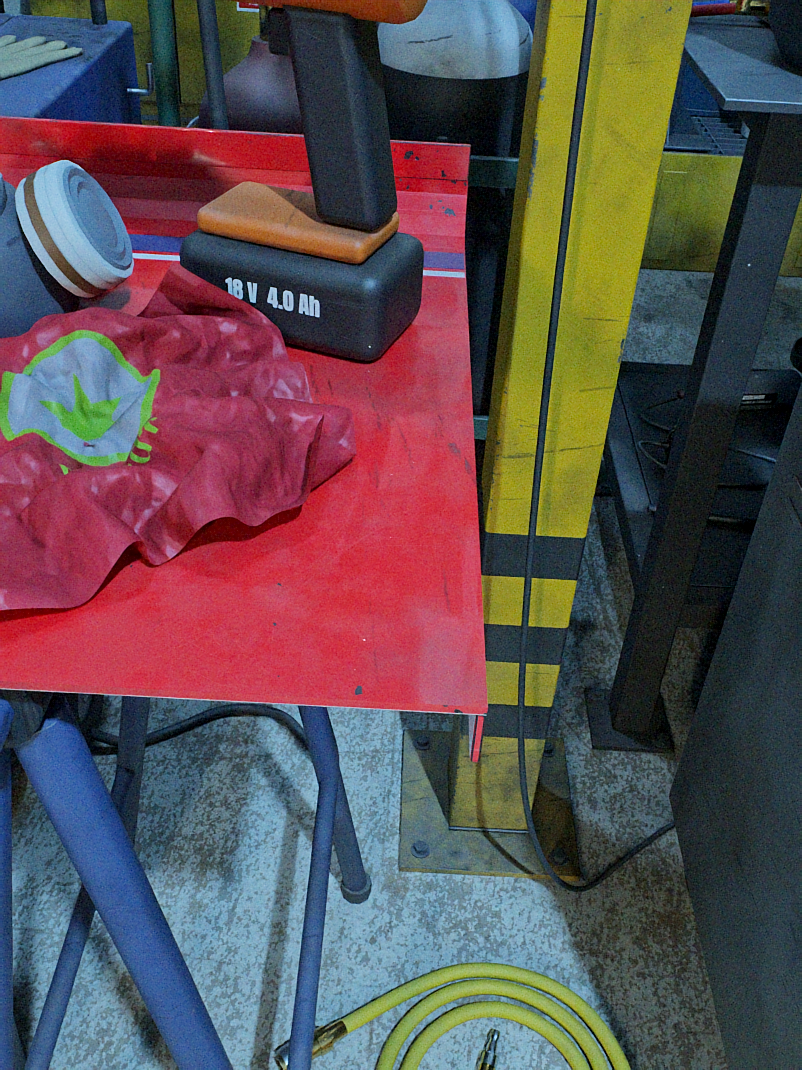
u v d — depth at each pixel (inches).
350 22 20.16
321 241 22.44
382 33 49.17
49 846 49.88
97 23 58.45
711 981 40.68
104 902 19.93
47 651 15.89
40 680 15.41
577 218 32.51
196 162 29.29
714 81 36.42
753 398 65.80
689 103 112.23
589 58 27.31
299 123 49.83
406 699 15.46
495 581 41.60
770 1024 34.53
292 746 55.47
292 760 54.72
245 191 24.16
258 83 49.86
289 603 17.02
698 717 44.19
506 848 50.56
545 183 31.88
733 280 41.06
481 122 49.21
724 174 102.33
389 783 53.83
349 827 45.28
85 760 18.12
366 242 22.37
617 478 60.39
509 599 42.16
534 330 34.88
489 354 58.11
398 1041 42.68
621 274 33.59
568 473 38.34
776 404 66.39
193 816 51.63
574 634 63.52
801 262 107.32
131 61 59.94
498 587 41.79
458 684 15.75
